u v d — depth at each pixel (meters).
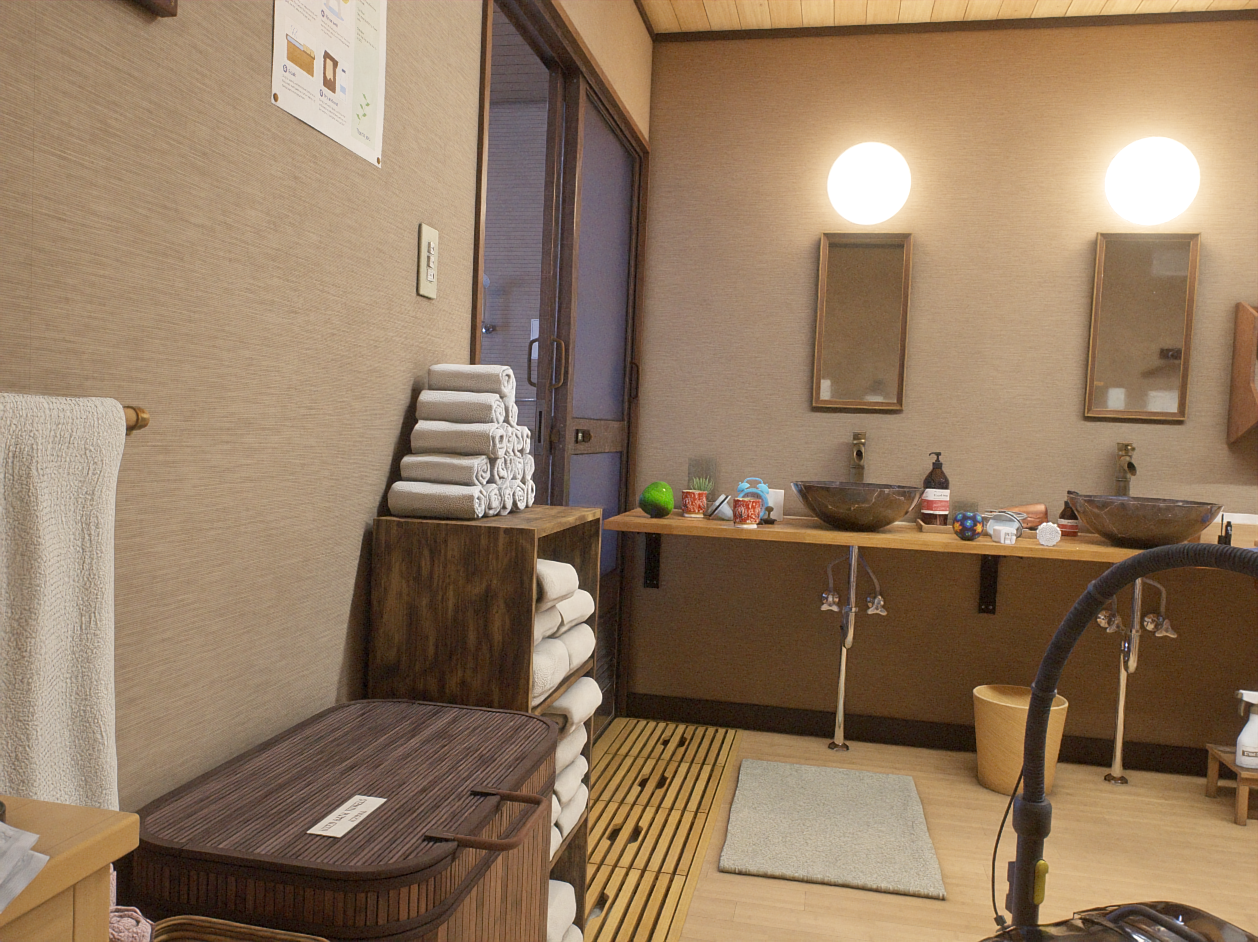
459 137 1.829
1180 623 3.234
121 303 0.993
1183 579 3.228
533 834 1.265
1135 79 3.206
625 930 2.071
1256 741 2.823
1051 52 3.255
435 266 1.733
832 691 3.473
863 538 2.921
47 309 0.901
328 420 1.410
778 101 3.441
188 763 1.137
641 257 3.527
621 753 3.200
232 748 1.221
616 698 3.598
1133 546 2.924
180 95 1.064
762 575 3.510
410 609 1.529
